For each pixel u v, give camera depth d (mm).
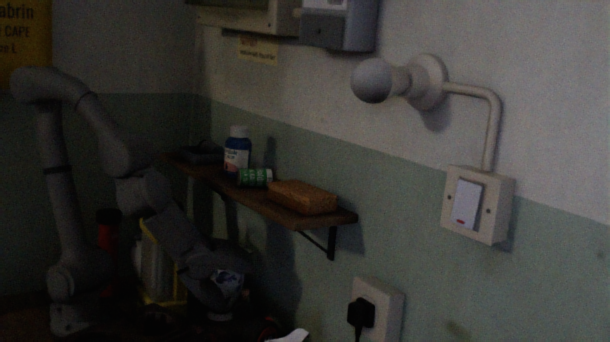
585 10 736
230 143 1219
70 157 1408
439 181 929
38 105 1186
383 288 1006
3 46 1222
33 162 1366
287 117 1226
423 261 964
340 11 992
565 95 762
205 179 1228
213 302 1155
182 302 1232
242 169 1167
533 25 791
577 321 768
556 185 779
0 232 1361
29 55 1252
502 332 856
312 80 1156
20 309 1272
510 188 819
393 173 1004
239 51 1350
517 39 810
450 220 857
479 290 883
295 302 1242
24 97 1142
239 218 1395
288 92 1218
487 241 823
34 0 1241
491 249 862
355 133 1071
